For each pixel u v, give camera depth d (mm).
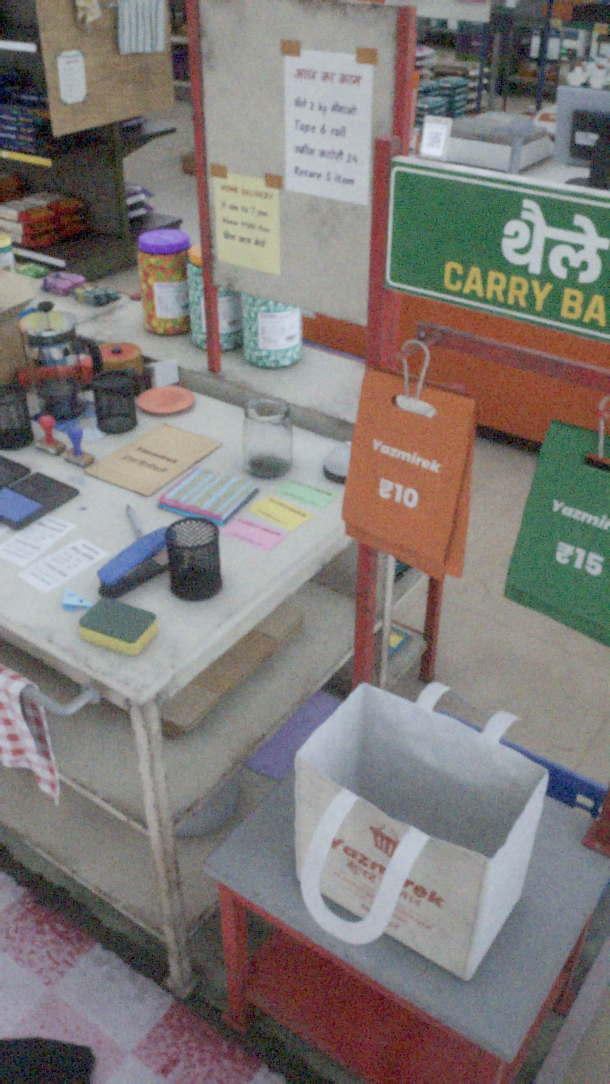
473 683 2393
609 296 1036
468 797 1323
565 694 2360
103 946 1802
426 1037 1540
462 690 2373
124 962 1775
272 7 1517
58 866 1804
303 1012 1575
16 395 1803
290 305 1791
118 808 1527
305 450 1788
